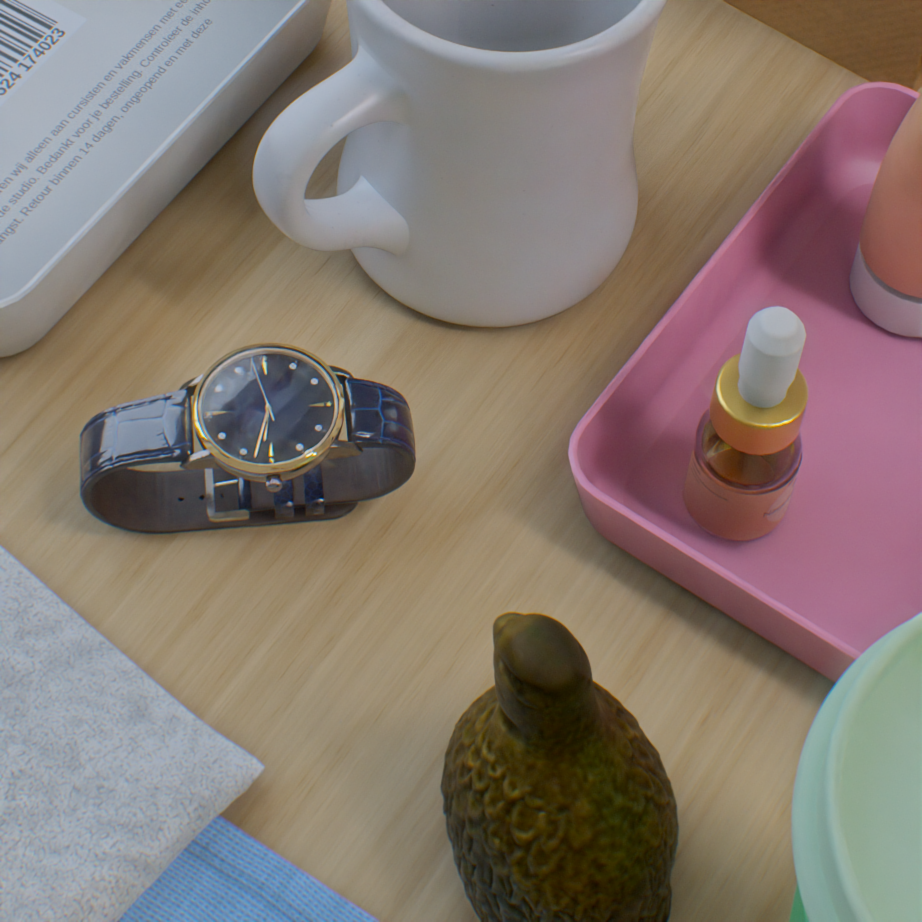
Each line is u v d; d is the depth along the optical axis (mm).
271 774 581
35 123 688
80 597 608
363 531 625
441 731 591
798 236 689
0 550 611
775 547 626
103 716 576
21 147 682
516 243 637
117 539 619
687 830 579
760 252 677
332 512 624
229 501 625
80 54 705
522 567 621
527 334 666
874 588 621
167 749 573
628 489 635
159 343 657
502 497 633
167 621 605
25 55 704
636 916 536
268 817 575
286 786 580
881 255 648
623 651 608
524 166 611
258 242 681
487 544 624
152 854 553
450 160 611
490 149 604
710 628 613
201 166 687
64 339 656
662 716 597
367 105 594
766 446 589
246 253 678
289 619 608
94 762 566
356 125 594
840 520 633
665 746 592
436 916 562
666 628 612
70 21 713
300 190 596
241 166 697
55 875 547
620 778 521
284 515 618
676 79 728
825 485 639
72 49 706
